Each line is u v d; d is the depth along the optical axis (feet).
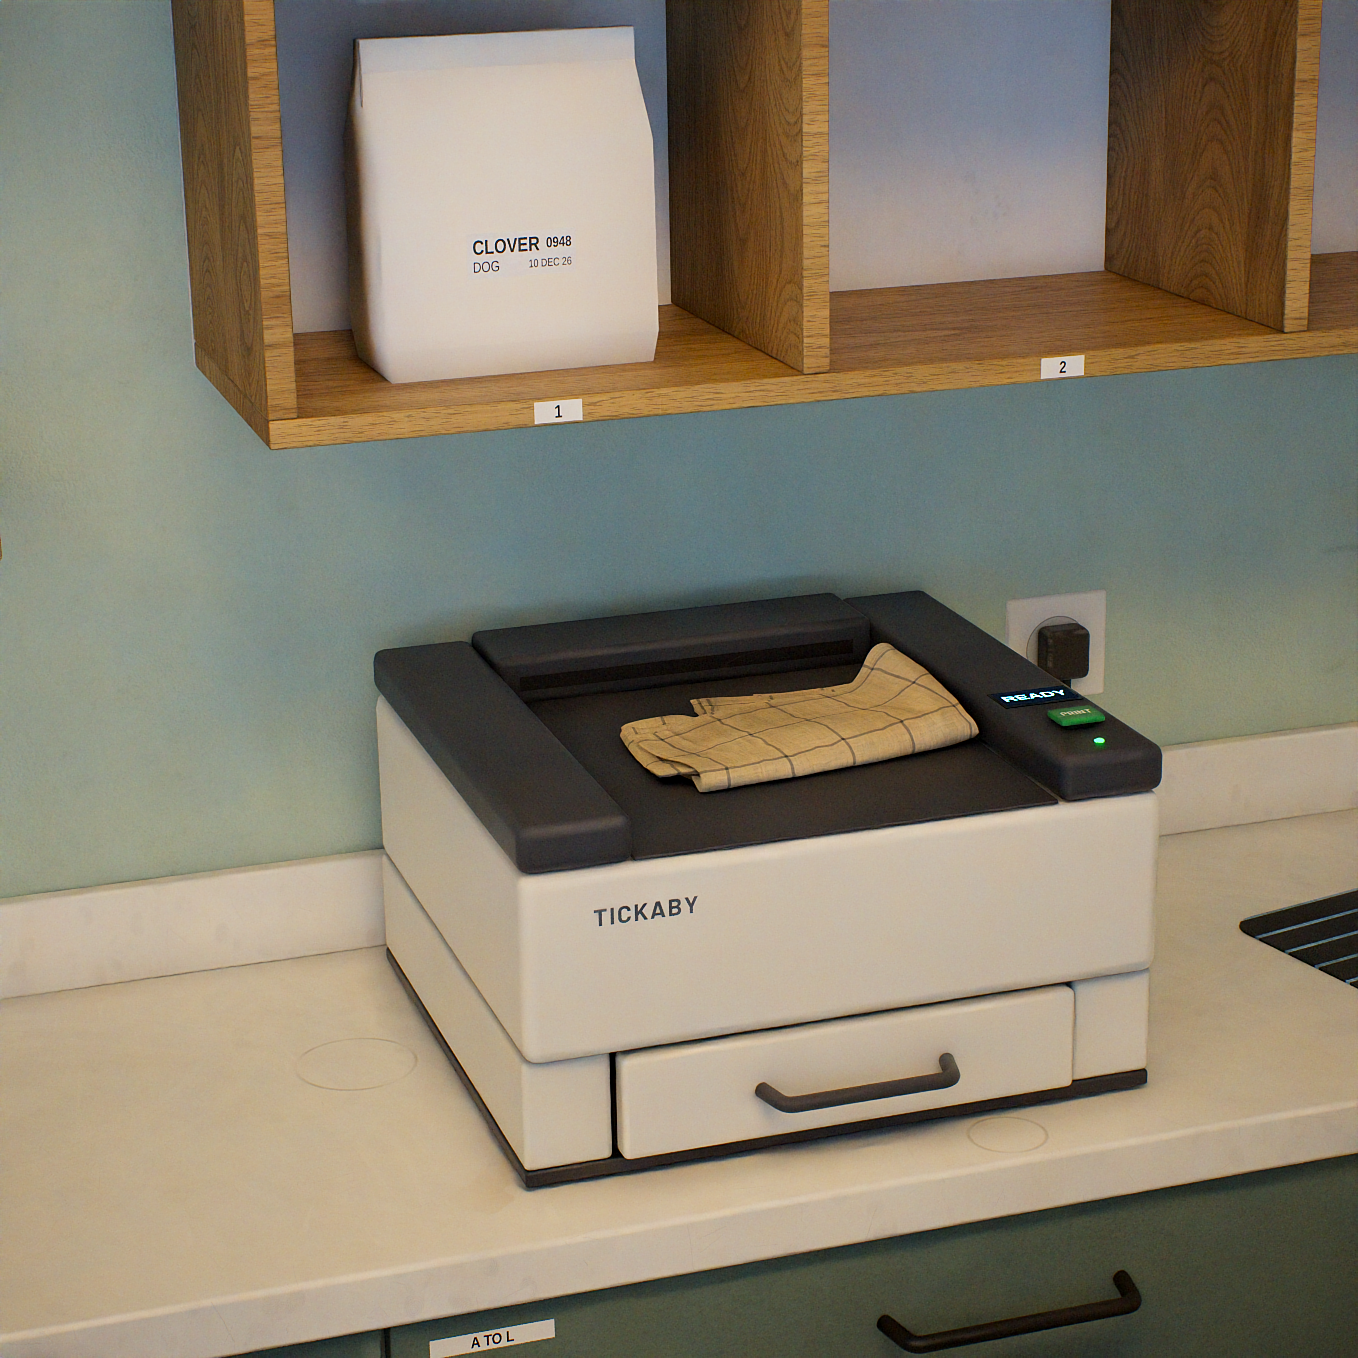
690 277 6.596
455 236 5.919
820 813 5.805
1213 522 7.406
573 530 6.869
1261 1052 6.312
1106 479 7.275
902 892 5.787
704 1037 5.753
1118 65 6.887
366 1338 5.548
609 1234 5.608
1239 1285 6.168
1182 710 7.533
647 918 5.624
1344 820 7.643
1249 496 7.417
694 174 6.489
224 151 5.784
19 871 6.679
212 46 5.782
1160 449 7.299
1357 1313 6.289
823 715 6.185
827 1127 5.924
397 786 6.500
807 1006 5.792
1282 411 7.378
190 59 6.053
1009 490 7.199
